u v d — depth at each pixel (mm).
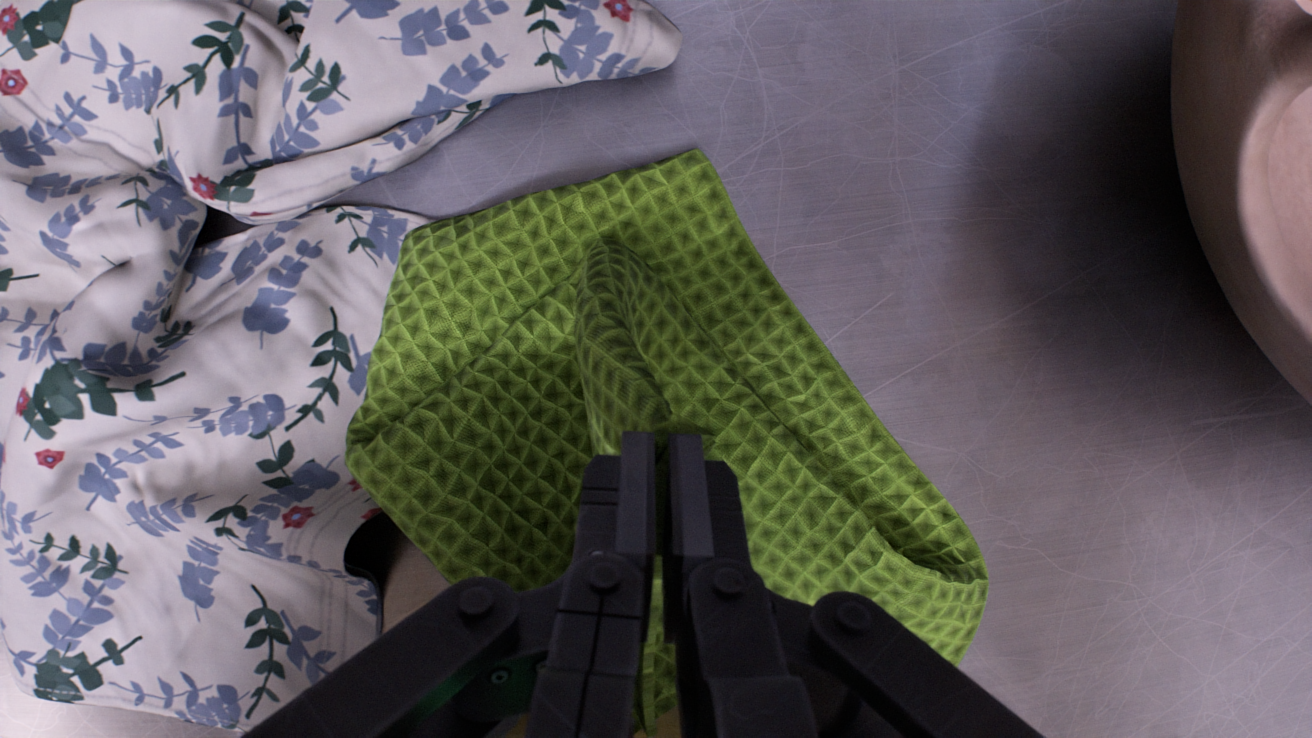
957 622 220
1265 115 144
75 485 218
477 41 217
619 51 224
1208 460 230
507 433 218
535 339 223
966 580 218
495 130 243
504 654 100
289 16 239
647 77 243
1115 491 230
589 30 220
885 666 97
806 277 237
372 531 236
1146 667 226
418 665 92
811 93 241
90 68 212
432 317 224
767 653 98
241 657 233
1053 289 235
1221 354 232
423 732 104
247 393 225
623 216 225
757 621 103
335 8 215
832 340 236
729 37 243
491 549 214
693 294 235
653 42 226
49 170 219
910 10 242
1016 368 234
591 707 83
